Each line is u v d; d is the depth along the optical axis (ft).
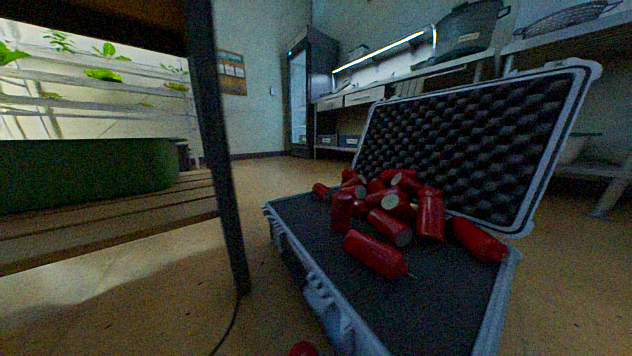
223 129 0.646
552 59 2.820
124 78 4.902
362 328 0.542
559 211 2.332
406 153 1.689
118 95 4.908
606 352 0.768
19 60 3.690
